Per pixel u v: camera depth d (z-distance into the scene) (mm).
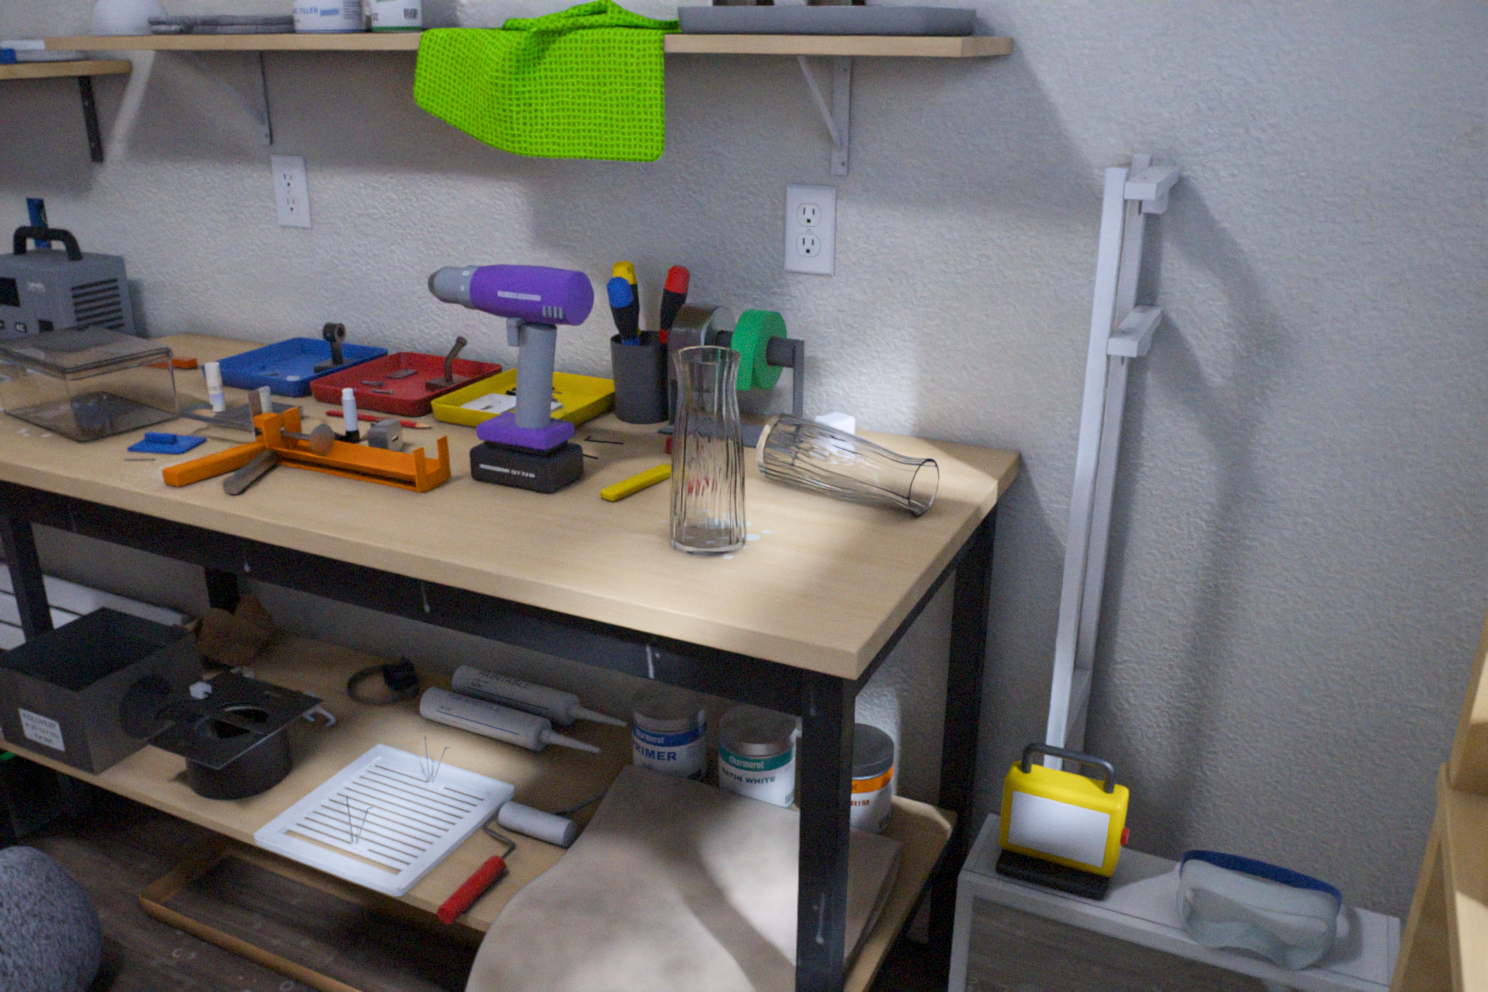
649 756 1740
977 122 1459
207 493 1417
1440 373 1330
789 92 1547
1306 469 1425
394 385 1833
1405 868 1527
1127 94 1377
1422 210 1287
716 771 1809
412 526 1327
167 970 1825
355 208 1909
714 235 1658
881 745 1654
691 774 1756
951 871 1756
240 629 2103
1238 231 1373
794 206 1589
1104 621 1596
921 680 1744
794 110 1552
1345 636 1467
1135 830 1675
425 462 1413
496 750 1858
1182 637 1557
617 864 1567
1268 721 1543
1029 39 1403
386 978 1803
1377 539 1415
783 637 1096
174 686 1890
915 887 1565
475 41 1463
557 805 1727
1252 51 1308
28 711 1805
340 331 1898
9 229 2289
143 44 1705
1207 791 1610
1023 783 1334
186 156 2030
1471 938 684
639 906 1502
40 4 2065
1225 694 1556
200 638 2064
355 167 1883
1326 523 1435
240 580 2323
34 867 1665
